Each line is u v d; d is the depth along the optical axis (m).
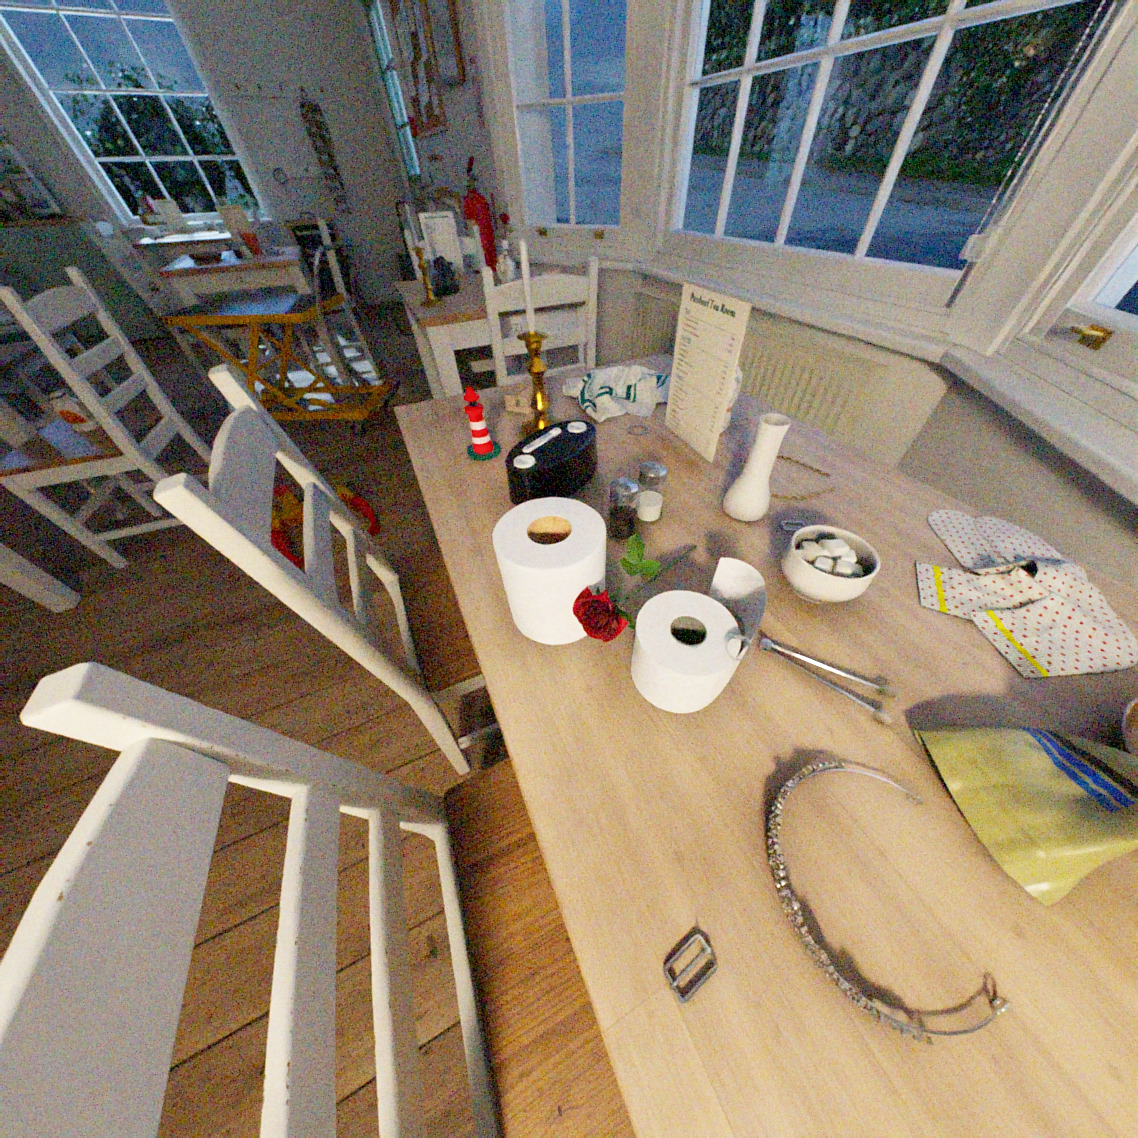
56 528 1.758
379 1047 0.312
